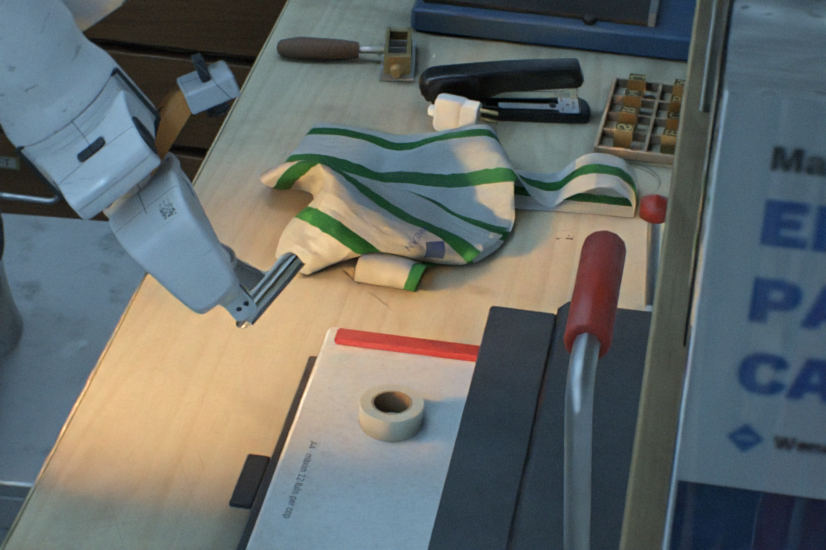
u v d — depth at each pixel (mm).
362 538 1470
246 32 2849
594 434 1491
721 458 453
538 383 1540
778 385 440
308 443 1559
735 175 415
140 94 1421
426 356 1659
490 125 2073
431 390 1621
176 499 1569
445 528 1398
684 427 450
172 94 1457
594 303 1262
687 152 774
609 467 1460
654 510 599
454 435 1574
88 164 1382
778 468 452
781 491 455
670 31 2197
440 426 1583
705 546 466
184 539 1531
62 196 1432
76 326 2031
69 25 1390
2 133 3004
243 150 2011
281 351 1734
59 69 1382
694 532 465
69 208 3050
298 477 1524
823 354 434
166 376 1698
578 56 2206
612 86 2123
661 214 1599
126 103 1403
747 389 442
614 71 2181
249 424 1649
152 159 1374
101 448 1616
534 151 2033
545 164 2013
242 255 1855
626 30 2198
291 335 1754
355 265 1849
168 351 1728
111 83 1407
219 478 1591
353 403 1603
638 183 1990
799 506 456
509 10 2220
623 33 2198
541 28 2208
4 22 1355
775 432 447
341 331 1671
